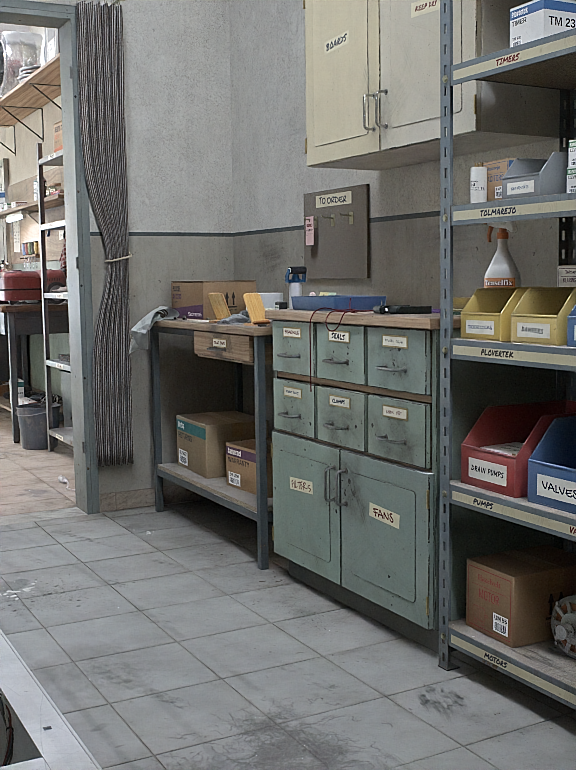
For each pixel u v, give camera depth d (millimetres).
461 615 2659
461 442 2604
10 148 8236
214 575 3413
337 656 2664
